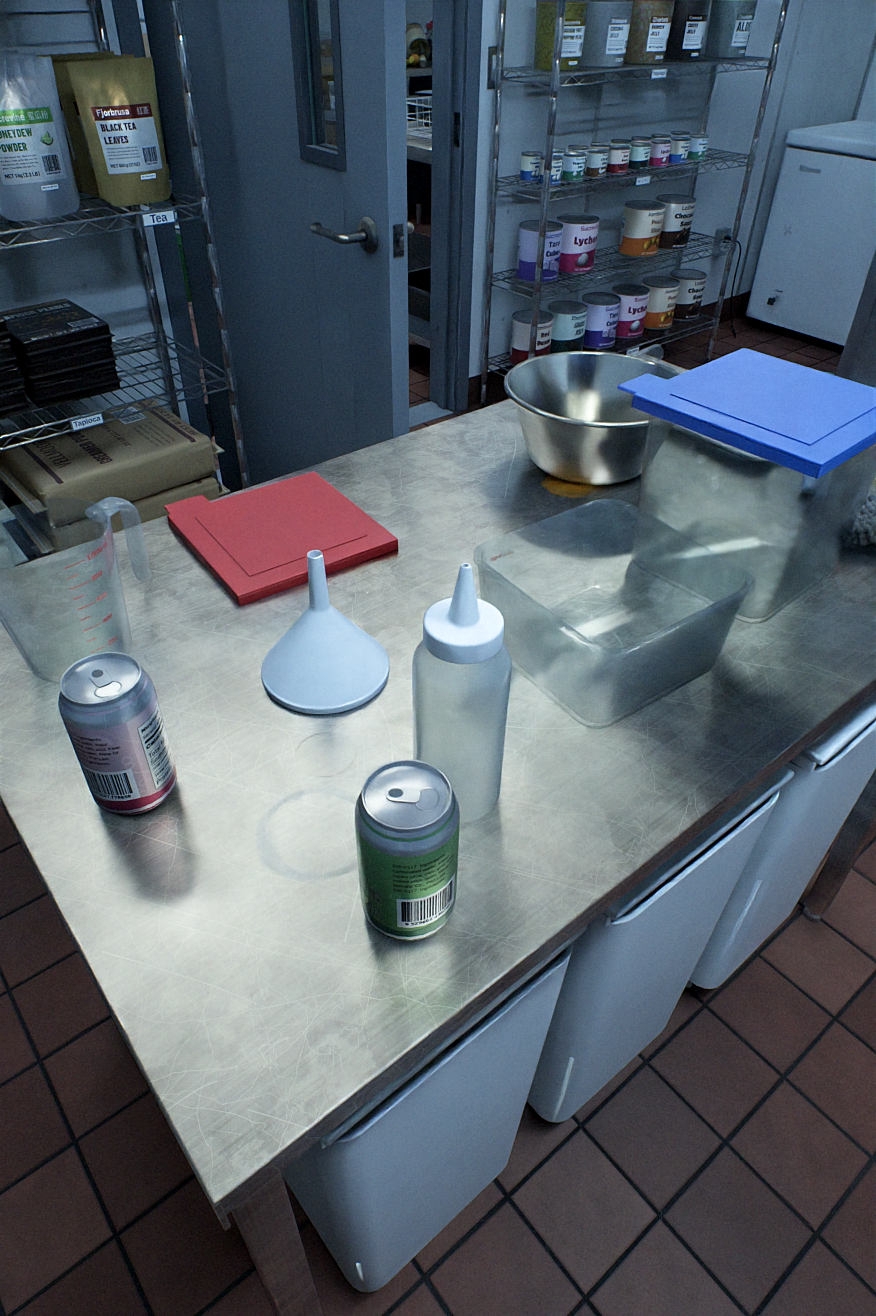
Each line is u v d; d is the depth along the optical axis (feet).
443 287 10.248
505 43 8.872
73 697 1.892
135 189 6.118
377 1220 2.879
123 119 5.876
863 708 3.454
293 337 6.735
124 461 7.107
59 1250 3.868
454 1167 3.205
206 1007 1.735
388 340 5.663
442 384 11.024
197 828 2.095
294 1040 1.683
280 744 2.322
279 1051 1.666
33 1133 4.256
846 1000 4.838
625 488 3.472
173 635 2.694
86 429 7.579
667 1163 4.171
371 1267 3.238
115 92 5.805
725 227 12.751
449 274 10.132
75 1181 4.090
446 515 3.292
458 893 1.953
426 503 3.364
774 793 3.224
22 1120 4.304
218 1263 3.835
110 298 7.659
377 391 6.023
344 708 2.418
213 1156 1.518
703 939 3.749
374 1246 3.062
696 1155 4.199
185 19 6.201
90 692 1.906
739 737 2.355
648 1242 3.910
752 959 5.043
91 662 1.987
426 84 20.346
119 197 6.099
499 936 1.868
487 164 9.502
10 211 5.735
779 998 4.845
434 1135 2.771
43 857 2.023
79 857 2.024
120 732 1.915
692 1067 4.537
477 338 10.744
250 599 2.824
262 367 7.412
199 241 7.470
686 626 2.749
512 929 1.881
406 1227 3.220
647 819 2.126
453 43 8.676
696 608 2.827
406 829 1.600
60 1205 4.009
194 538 3.062
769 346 13.196
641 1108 4.373
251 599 2.826
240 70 5.863
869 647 2.671
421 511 3.314
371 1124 2.294
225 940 1.855
